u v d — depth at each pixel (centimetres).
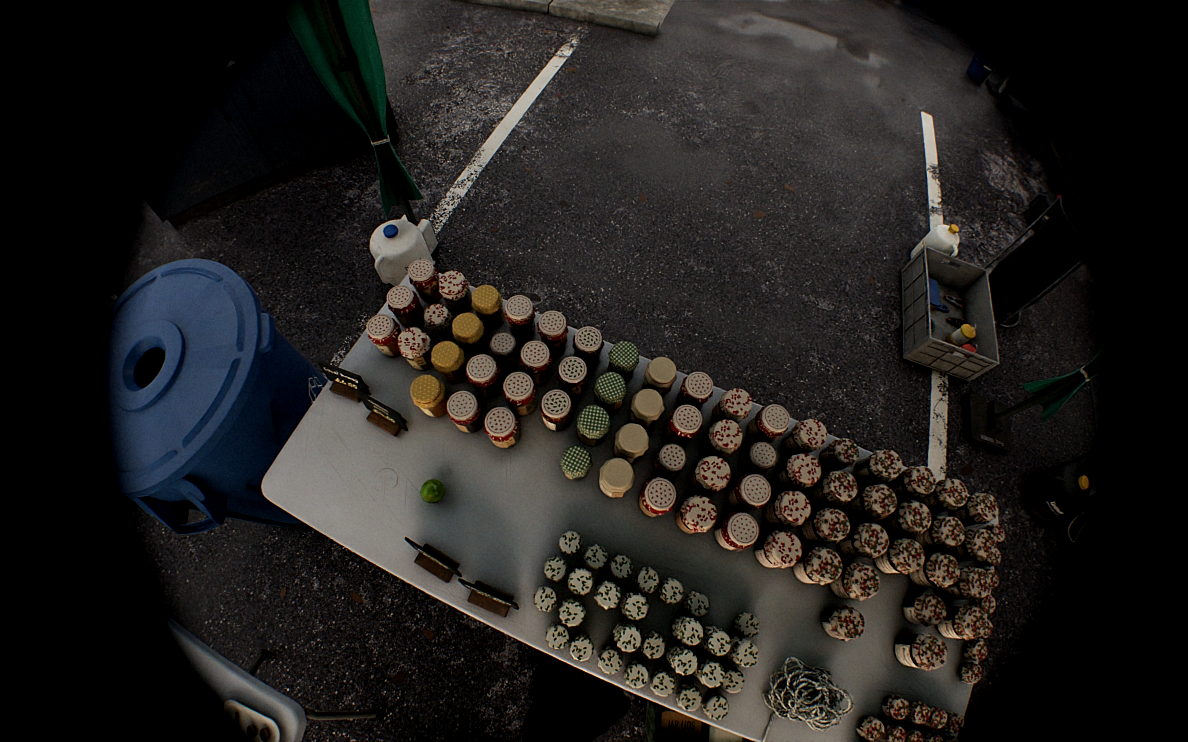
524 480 105.2
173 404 94.2
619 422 112.8
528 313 110.3
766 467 102.0
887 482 102.5
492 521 100.9
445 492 102.8
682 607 96.1
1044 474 180.4
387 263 192.3
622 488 95.9
